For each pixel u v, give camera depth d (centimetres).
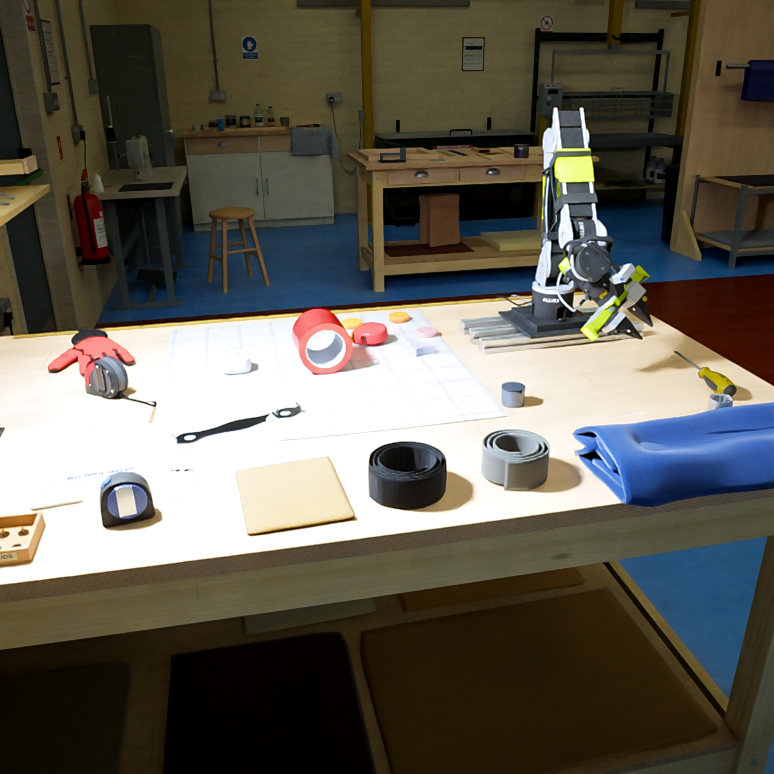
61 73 414.8
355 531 100.5
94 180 440.5
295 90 722.2
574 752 141.7
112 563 94.4
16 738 144.8
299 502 106.1
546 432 126.6
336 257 599.8
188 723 148.7
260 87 714.6
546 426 128.7
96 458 119.9
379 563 109.0
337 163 757.3
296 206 708.4
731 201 596.8
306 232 691.9
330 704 152.5
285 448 122.6
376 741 145.8
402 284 523.5
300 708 152.1
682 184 583.6
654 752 142.2
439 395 140.8
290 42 704.7
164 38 681.2
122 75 533.3
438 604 182.8
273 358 159.8
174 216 557.2
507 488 109.3
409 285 520.9
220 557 95.8
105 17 596.8
